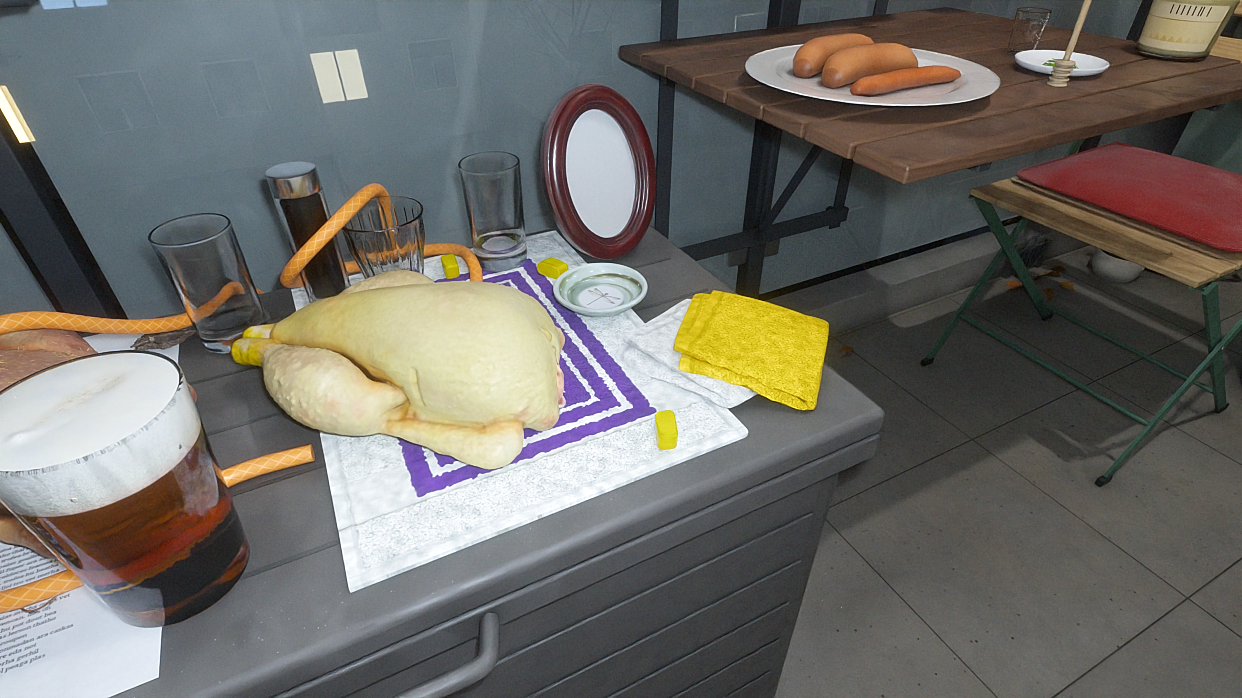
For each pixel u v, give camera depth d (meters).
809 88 0.663
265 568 0.422
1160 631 0.971
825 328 0.617
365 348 0.491
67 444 0.309
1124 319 1.644
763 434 0.520
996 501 1.173
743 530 0.564
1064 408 1.374
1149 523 1.131
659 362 0.577
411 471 0.484
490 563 0.424
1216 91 0.708
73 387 0.343
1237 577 1.044
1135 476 1.219
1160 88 0.718
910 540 1.106
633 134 0.723
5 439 0.310
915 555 1.082
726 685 0.743
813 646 0.956
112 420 0.323
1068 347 1.549
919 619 0.989
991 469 1.236
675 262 0.750
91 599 0.404
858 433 0.539
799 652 0.949
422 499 0.462
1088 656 0.941
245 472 0.476
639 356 0.583
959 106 0.668
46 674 0.366
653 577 0.535
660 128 1.070
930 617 0.992
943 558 1.076
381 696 0.449
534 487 0.471
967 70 0.718
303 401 0.472
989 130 0.607
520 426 0.486
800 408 0.537
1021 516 1.145
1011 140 0.584
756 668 0.758
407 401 0.497
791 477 0.526
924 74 0.687
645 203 0.749
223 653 0.376
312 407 0.473
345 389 0.477
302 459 0.489
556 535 0.442
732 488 0.493
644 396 0.552
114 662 0.372
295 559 0.427
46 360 0.454
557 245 0.776
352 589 0.407
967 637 0.965
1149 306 1.692
